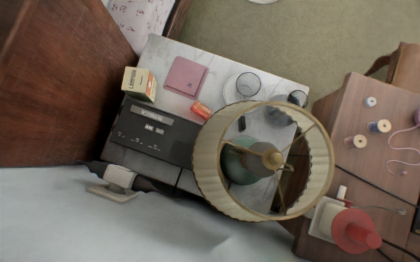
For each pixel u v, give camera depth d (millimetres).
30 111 457
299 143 1361
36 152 513
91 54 578
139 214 473
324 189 345
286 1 1450
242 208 343
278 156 336
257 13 1444
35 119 477
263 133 766
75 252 264
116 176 543
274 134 765
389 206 585
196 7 1450
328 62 1409
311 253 575
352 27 1430
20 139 458
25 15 372
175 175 754
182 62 788
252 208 742
